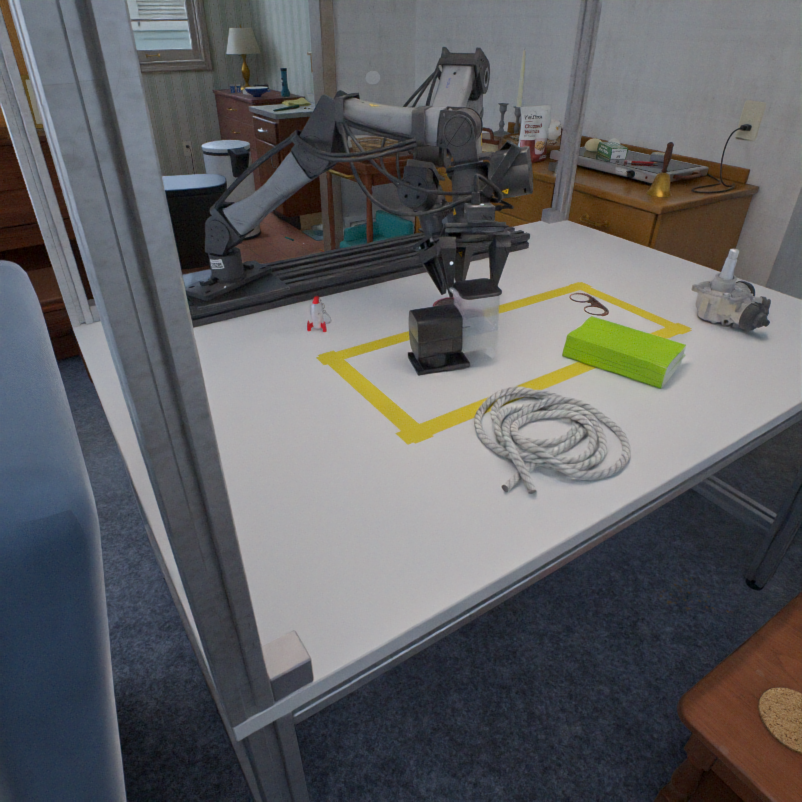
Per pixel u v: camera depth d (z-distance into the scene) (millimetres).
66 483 346
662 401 923
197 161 4956
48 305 1892
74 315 1120
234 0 4528
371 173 2585
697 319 1180
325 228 3384
